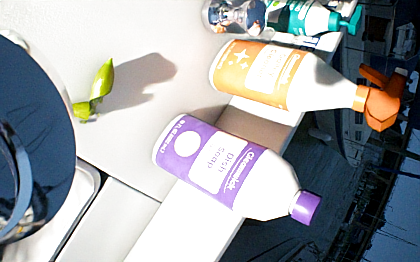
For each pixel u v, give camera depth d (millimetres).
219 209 369
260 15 314
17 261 296
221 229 351
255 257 2876
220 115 462
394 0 4534
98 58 260
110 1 247
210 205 377
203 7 345
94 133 285
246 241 3323
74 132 55
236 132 427
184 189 409
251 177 276
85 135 277
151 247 376
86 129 276
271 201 259
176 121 364
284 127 396
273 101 340
